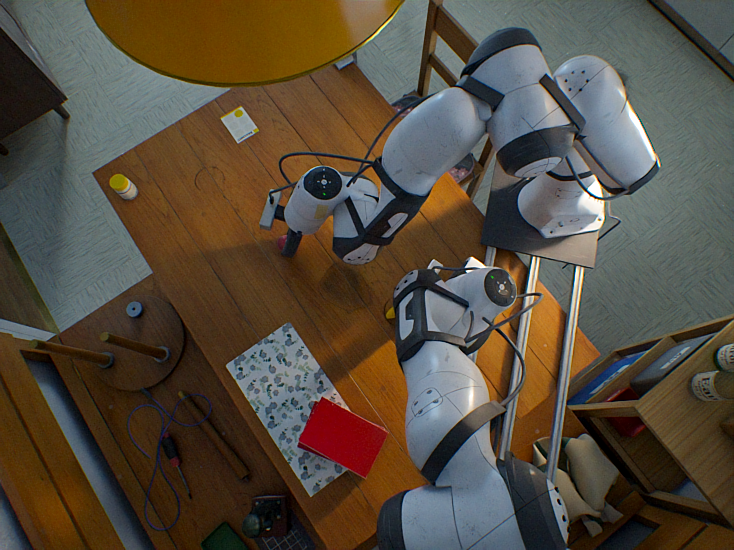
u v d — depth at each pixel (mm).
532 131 659
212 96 2251
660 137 2183
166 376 1451
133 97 2253
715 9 2076
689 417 1146
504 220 1249
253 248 1262
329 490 1111
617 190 910
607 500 1369
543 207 1169
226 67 370
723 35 2113
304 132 1348
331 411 1123
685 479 1441
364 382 1173
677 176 2133
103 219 2096
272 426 1147
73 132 2208
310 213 939
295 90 1384
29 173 2157
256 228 1276
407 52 2306
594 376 1853
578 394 1788
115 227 2086
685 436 1135
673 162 2150
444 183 1306
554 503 501
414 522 532
